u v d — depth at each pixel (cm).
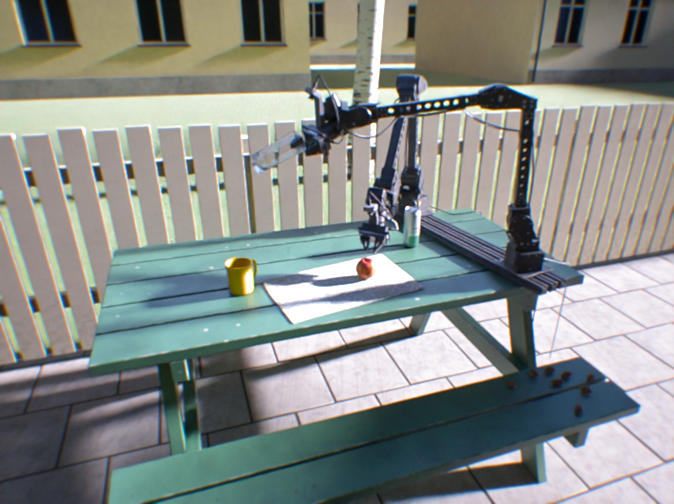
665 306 284.3
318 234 190.8
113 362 116.7
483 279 157.2
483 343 185.3
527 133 139.0
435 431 135.7
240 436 190.1
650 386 219.1
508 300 173.0
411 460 126.4
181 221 221.7
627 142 292.7
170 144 206.6
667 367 231.8
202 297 144.9
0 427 192.9
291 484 119.4
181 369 123.8
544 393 150.5
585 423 139.8
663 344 249.0
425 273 160.7
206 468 123.5
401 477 121.7
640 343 249.7
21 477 171.5
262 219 234.5
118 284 151.8
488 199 275.2
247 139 223.0
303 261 168.2
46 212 201.2
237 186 223.8
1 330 214.7
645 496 166.6
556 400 147.6
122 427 193.7
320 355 238.3
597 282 311.3
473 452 129.0
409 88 165.9
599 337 254.4
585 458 181.6
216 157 217.3
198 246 179.1
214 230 228.7
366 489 118.9
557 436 137.7
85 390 213.3
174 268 162.4
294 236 188.7
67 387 214.9
